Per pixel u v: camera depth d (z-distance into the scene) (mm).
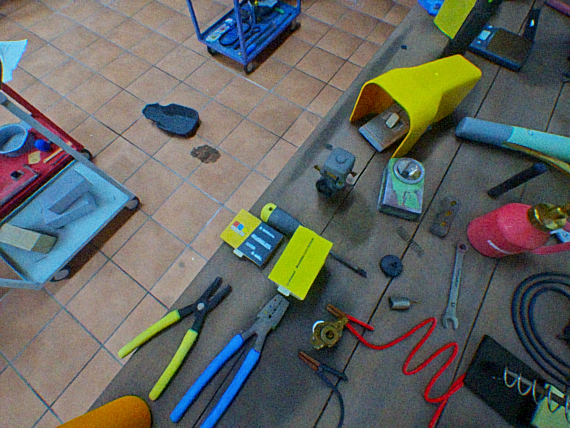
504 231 350
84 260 1308
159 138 1604
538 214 319
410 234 420
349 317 358
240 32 1485
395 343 355
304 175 464
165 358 352
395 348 356
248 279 393
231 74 1820
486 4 447
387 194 417
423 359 351
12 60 1880
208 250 1326
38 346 1157
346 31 1998
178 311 366
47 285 1261
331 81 1790
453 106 487
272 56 1890
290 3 2139
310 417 327
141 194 1453
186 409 330
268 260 404
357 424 324
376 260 404
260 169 1514
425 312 374
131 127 1639
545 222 315
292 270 322
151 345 359
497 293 384
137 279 1270
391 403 332
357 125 508
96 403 333
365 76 560
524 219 335
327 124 509
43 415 1060
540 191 449
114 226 1379
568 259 404
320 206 440
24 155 1409
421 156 479
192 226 1377
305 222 429
